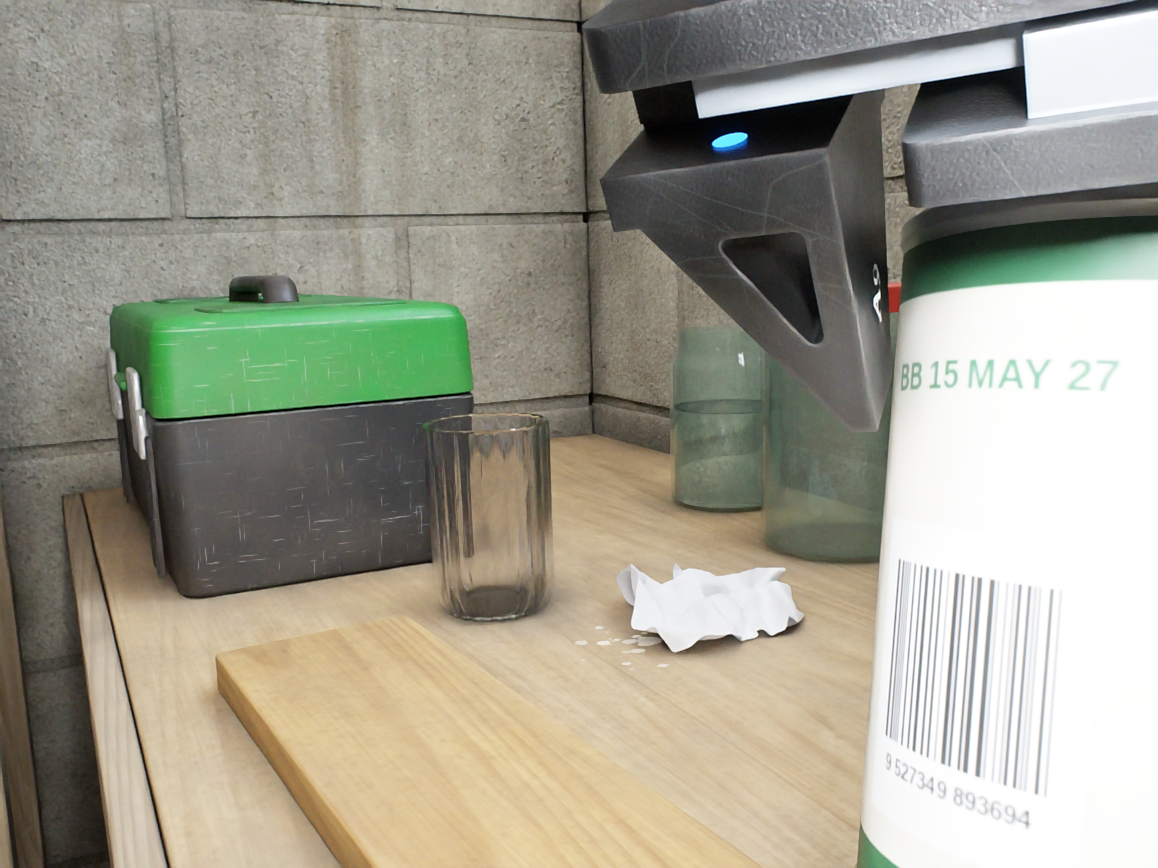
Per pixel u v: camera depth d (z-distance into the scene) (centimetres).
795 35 10.7
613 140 105.9
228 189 96.0
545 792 34.1
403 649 47.2
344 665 45.5
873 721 17.1
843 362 15.6
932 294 16.0
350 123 100.0
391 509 65.3
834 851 33.5
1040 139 10.4
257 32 95.4
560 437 112.9
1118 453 13.6
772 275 15.8
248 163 96.4
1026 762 14.1
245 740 42.8
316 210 99.6
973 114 11.1
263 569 62.5
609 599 58.9
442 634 54.2
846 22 10.4
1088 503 13.8
